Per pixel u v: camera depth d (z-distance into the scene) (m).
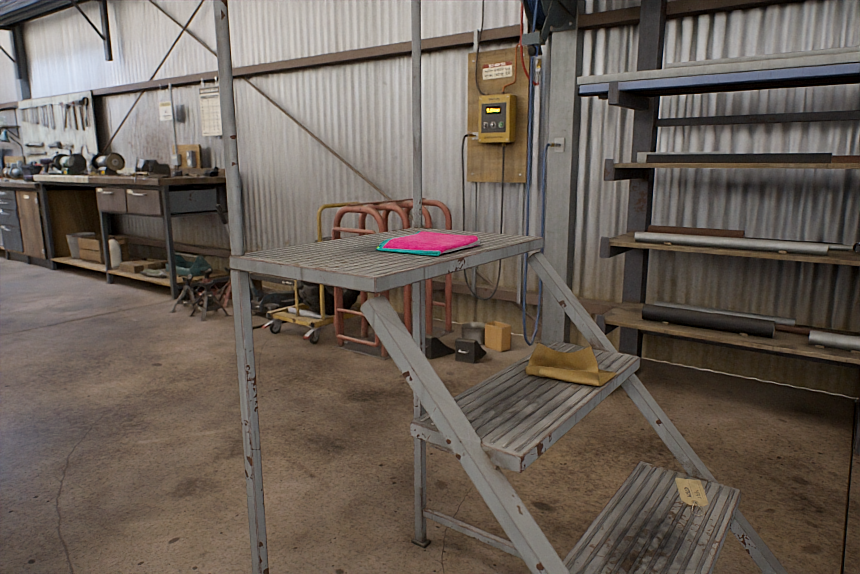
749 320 2.583
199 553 1.757
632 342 3.257
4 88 8.146
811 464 2.251
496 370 3.269
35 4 6.339
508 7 3.603
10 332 4.037
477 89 3.642
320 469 2.231
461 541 1.807
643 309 2.831
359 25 4.303
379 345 3.702
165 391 2.992
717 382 3.079
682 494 1.187
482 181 3.729
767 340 2.526
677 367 3.303
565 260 3.530
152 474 2.201
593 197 3.481
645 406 1.291
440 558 1.730
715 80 2.429
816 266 2.876
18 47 7.515
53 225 6.338
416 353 0.931
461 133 3.933
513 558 1.729
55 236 6.366
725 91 2.725
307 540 1.815
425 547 1.775
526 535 0.839
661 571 0.969
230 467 2.248
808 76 2.244
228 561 1.721
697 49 3.020
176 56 5.672
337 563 1.711
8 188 6.667
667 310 2.774
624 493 1.194
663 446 2.397
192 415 2.709
